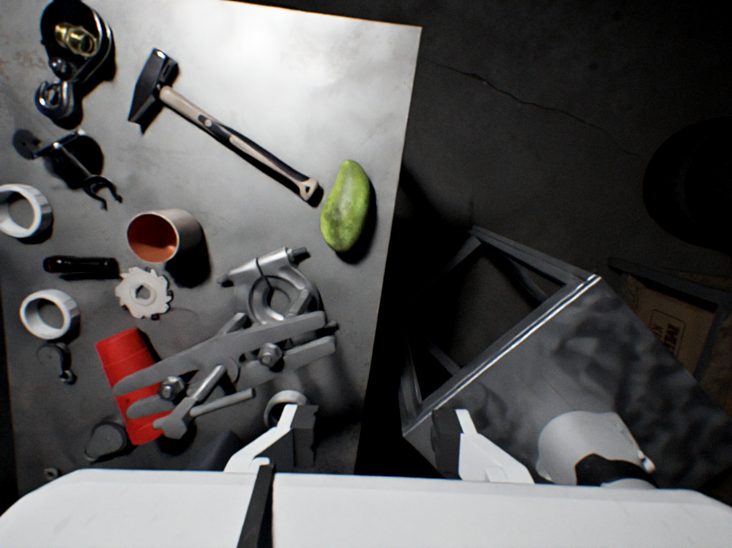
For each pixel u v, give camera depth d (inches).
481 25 50.34
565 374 26.42
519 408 27.17
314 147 22.94
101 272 24.36
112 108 23.01
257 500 3.78
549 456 26.54
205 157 23.39
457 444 5.49
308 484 4.10
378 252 24.22
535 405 27.06
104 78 22.65
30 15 22.06
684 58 50.13
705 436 26.96
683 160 47.14
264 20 21.53
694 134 47.33
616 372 26.20
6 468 70.10
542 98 51.96
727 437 26.89
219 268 24.97
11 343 26.90
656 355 25.79
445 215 56.10
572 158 53.51
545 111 52.31
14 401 27.96
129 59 22.34
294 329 15.36
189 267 25.05
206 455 24.91
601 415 26.76
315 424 5.76
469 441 5.28
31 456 28.98
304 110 22.49
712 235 50.12
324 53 21.75
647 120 52.00
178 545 3.45
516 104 52.27
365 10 50.58
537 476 28.34
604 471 22.43
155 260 22.27
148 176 23.82
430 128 53.46
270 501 3.89
